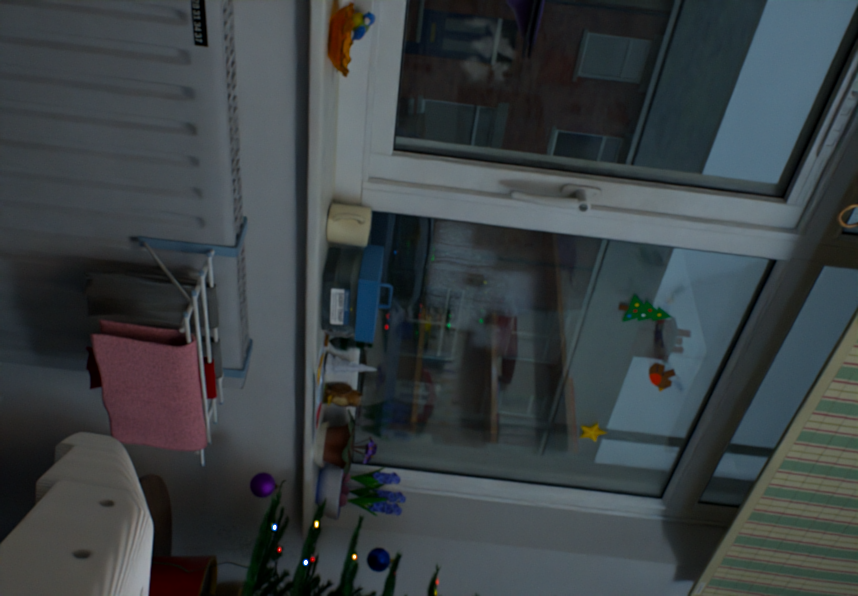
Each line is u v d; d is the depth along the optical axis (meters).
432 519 2.109
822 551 1.897
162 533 1.805
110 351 1.252
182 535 2.134
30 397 1.819
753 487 1.762
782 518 1.833
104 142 1.257
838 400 1.587
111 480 0.100
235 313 1.476
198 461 1.930
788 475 1.741
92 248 1.392
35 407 1.840
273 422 1.825
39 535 0.087
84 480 0.099
